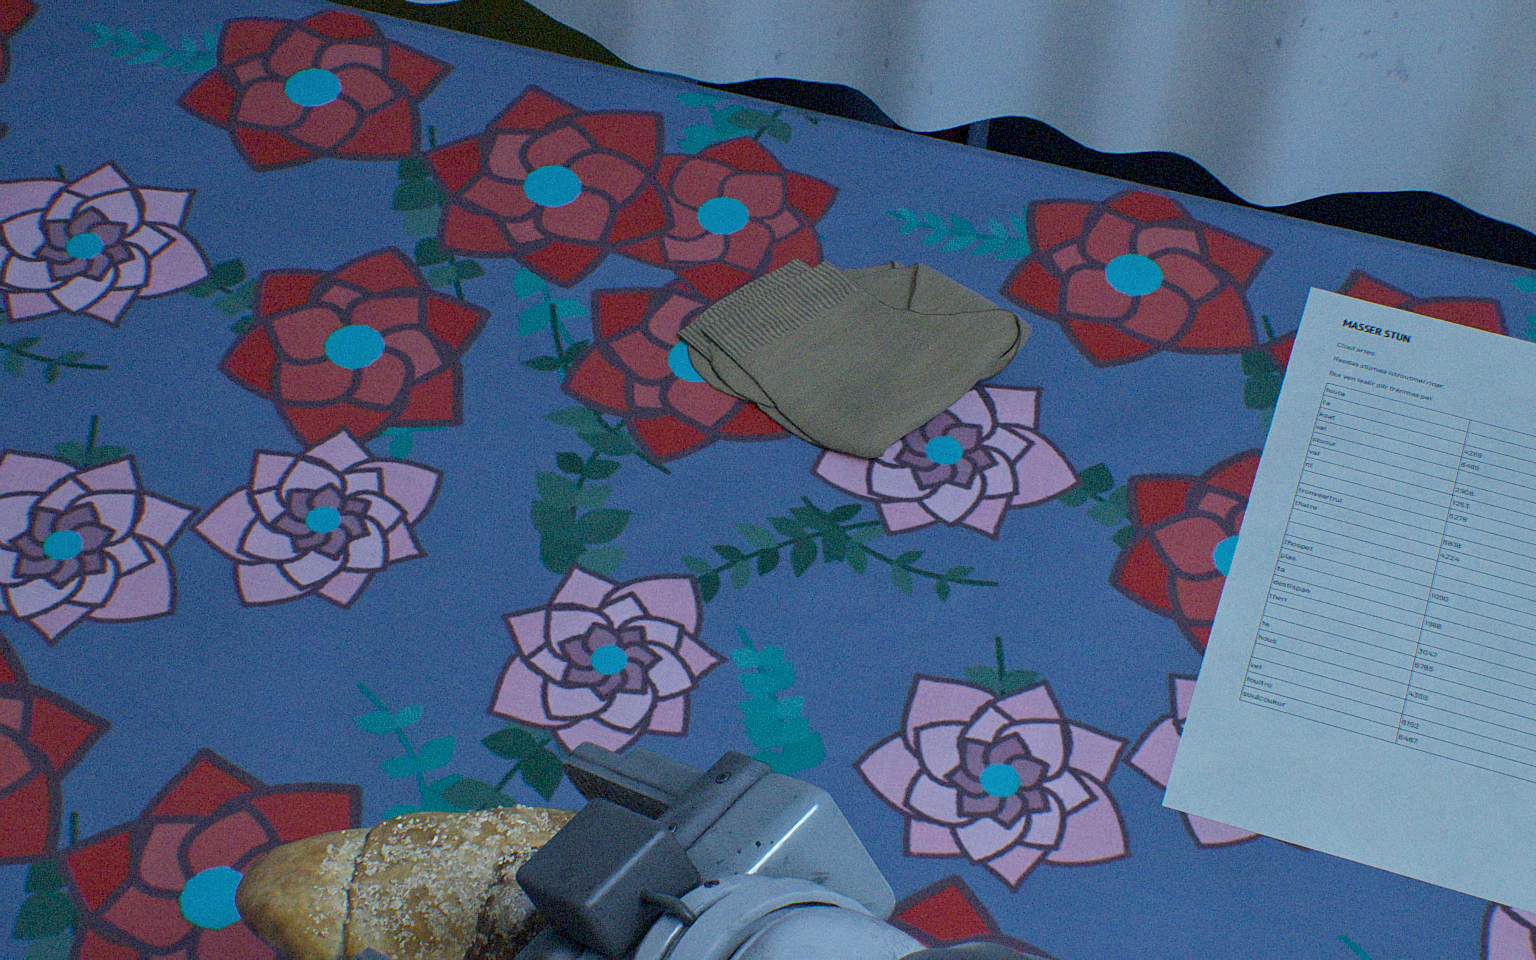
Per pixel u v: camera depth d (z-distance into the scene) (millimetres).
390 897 835
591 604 1191
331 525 1211
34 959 1079
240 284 1293
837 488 1235
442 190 1335
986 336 1260
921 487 1237
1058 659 1183
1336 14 1258
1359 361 1292
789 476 1238
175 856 1108
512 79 1382
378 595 1189
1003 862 1122
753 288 1299
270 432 1240
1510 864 1131
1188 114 1349
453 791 1131
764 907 704
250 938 1088
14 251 1299
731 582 1201
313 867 848
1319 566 1219
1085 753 1155
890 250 1323
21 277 1290
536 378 1266
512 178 1341
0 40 1383
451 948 829
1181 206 1349
